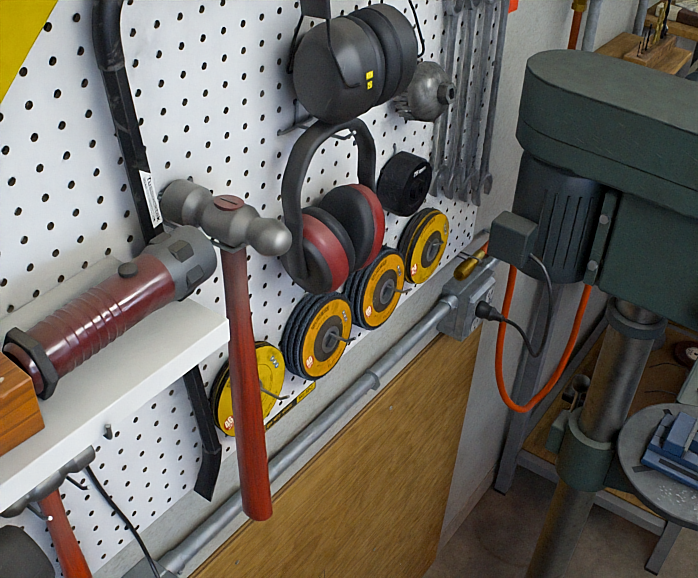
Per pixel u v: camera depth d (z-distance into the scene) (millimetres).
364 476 1434
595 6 1461
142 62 616
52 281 628
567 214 1061
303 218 813
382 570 1780
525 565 2185
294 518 1247
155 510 884
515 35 1265
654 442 1190
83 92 580
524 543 2246
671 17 1810
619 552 2225
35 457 488
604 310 2933
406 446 1564
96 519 797
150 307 582
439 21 988
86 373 552
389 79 760
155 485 865
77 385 542
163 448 851
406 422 1507
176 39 636
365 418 1328
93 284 635
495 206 1492
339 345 1027
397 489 1627
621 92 958
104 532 817
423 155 1099
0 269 579
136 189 634
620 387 1180
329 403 1217
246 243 658
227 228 651
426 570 2141
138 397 551
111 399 534
